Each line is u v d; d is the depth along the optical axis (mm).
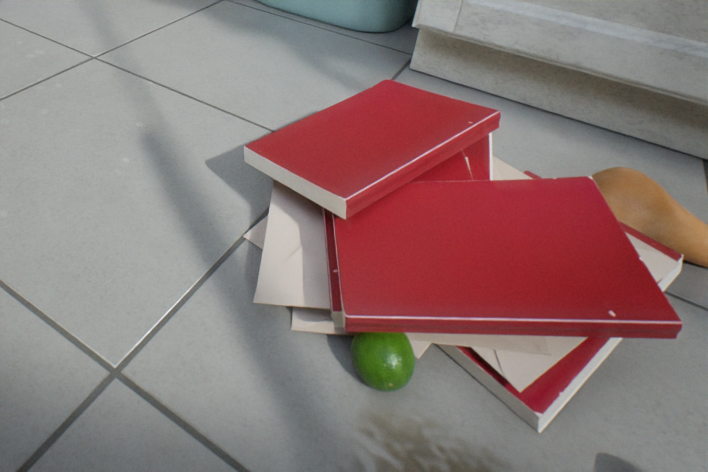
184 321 423
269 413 364
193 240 497
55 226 503
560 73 719
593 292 347
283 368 393
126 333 411
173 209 532
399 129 488
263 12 1004
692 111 653
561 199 407
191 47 855
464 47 777
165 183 565
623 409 381
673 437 366
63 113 669
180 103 706
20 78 739
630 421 374
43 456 334
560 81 721
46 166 578
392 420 365
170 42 867
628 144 682
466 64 781
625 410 380
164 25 928
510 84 756
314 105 721
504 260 376
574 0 641
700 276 495
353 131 499
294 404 371
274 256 455
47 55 803
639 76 621
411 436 356
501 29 687
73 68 772
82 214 518
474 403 379
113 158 597
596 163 642
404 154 450
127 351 398
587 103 711
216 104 709
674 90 607
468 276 372
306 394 377
